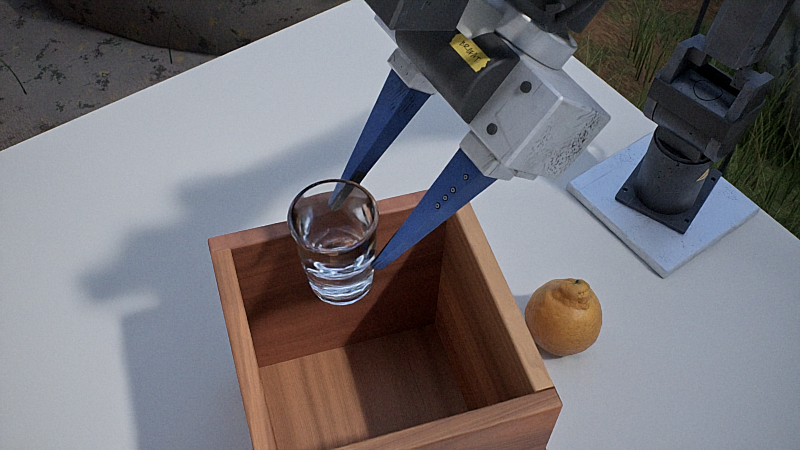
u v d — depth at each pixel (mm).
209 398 778
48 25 2185
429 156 963
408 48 476
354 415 755
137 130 975
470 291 668
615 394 791
